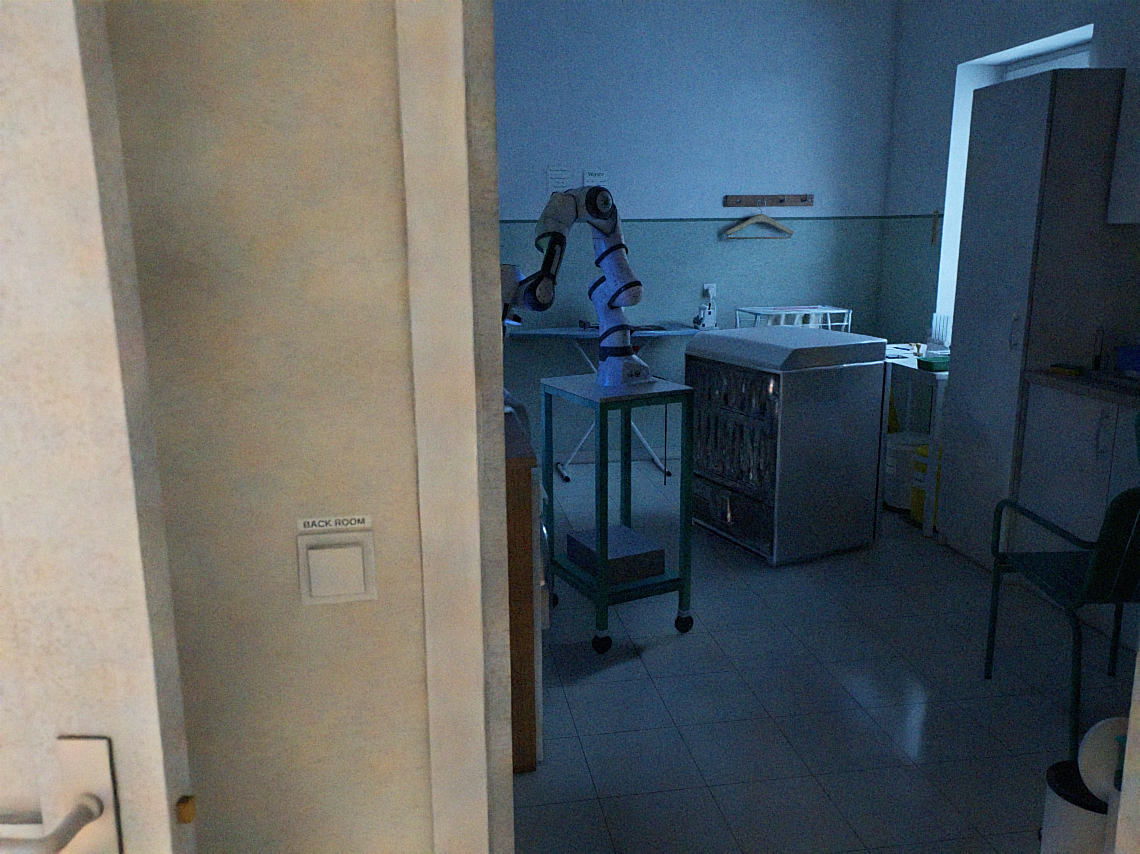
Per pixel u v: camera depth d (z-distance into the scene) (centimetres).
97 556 70.9
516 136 528.1
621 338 319.2
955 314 402.2
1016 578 379.7
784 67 545.7
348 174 90.9
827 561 405.5
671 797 240.1
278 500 96.5
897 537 435.8
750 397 399.7
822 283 577.8
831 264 576.2
